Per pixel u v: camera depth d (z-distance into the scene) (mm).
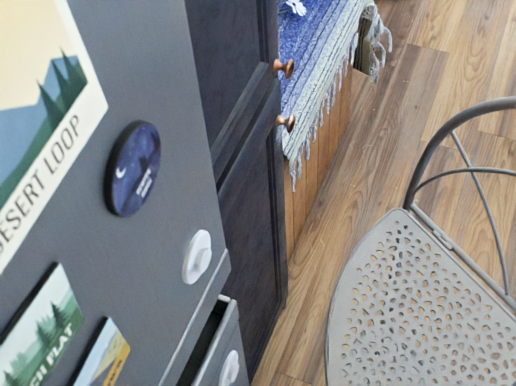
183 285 490
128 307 408
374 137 2032
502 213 1845
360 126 2061
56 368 343
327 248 1804
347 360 788
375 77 1914
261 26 907
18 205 275
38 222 293
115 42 313
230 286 1118
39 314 306
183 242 467
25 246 289
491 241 1793
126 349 411
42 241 300
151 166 372
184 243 469
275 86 1051
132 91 341
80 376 362
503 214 1842
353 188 1920
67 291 324
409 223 898
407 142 2013
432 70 2192
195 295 522
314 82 1481
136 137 346
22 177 272
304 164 1646
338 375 777
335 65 1545
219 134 874
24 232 284
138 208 371
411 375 773
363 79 2183
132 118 349
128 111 343
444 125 758
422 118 2068
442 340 797
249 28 876
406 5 2396
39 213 291
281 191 1241
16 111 258
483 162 1954
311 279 1750
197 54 743
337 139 1976
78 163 311
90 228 338
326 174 1955
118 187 342
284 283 1495
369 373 777
